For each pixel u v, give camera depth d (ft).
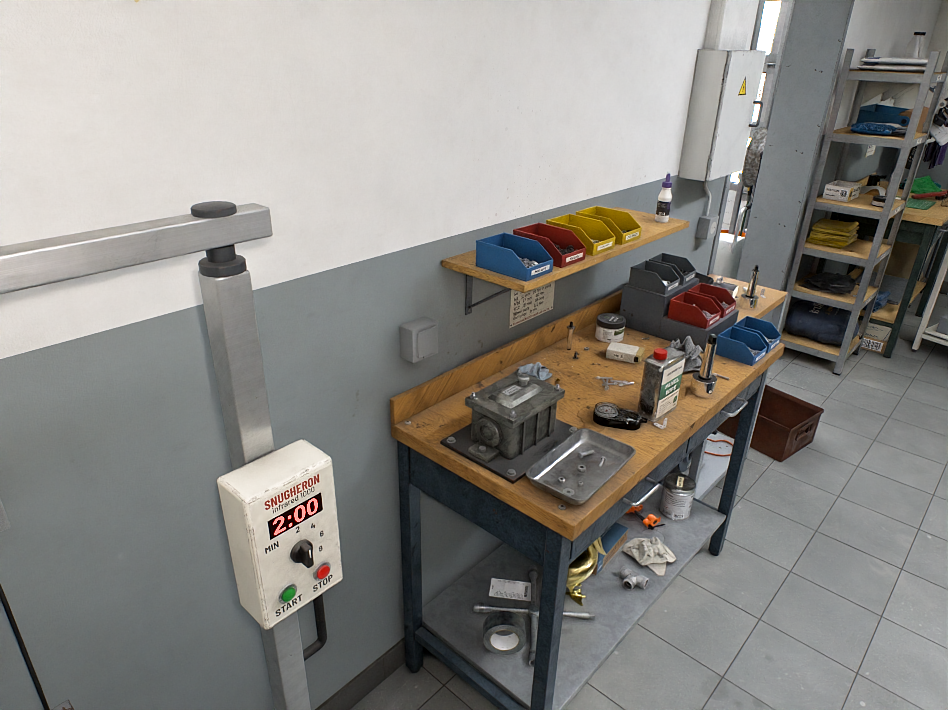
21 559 3.411
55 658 3.730
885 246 12.249
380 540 5.645
